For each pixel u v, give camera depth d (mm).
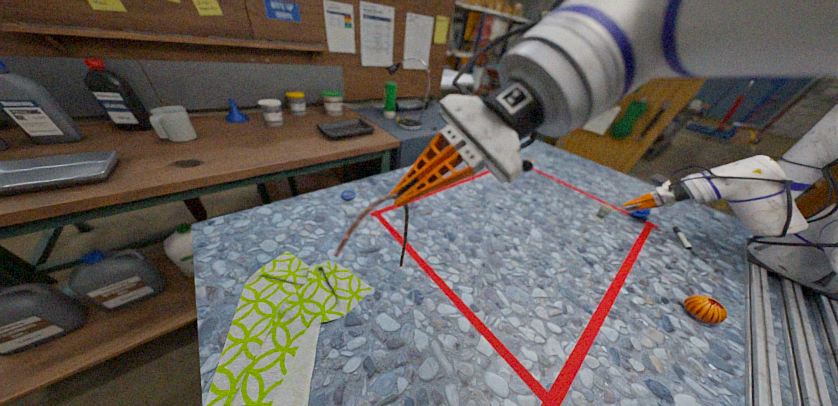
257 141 896
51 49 730
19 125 675
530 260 701
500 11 5973
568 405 423
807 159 636
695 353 527
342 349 455
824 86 5995
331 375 420
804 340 559
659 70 167
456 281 611
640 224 925
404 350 466
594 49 158
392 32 1330
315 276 557
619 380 465
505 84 201
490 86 4846
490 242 745
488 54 10164
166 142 811
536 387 440
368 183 944
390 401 399
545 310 572
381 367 438
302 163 838
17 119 664
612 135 2315
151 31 826
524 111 190
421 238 725
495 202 936
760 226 654
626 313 591
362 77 1376
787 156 670
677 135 5444
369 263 627
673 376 483
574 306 590
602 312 585
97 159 670
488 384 435
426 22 1420
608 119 2311
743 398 464
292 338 457
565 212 934
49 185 557
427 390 418
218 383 392
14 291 761
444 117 236
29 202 525
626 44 156
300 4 1026
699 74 154
